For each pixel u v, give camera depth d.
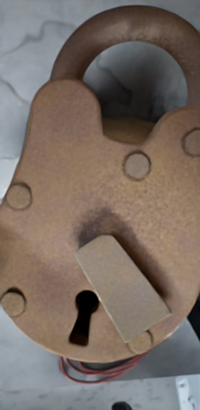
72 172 0.101
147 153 0.100
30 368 0.512
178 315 0.101
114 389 0.798
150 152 0.100
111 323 0.102
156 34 0.109
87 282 0.102
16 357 0.494
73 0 0.283
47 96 0.100
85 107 0.100
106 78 0.320
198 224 0.100
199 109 0.099
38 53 0.298
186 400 0.871
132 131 0.277
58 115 0.101
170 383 0.833
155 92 0.336
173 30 0.107
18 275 0.103
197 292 0.101
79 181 0.101
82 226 0.102
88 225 0.101
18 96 0.313
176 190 0.100
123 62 0.316
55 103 0.100
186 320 0.528
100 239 0.098
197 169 0.099
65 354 0.103
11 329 0.463
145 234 0.101
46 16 0.285
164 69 0.327
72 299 0.103
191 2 0.302
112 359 0.103
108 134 0.282
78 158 0.101
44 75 0.308
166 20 0.107
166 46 0.111
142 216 0.101
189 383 0.804
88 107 0.100
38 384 0.536
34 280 0.103
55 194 0.102
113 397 0.815
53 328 0.103
